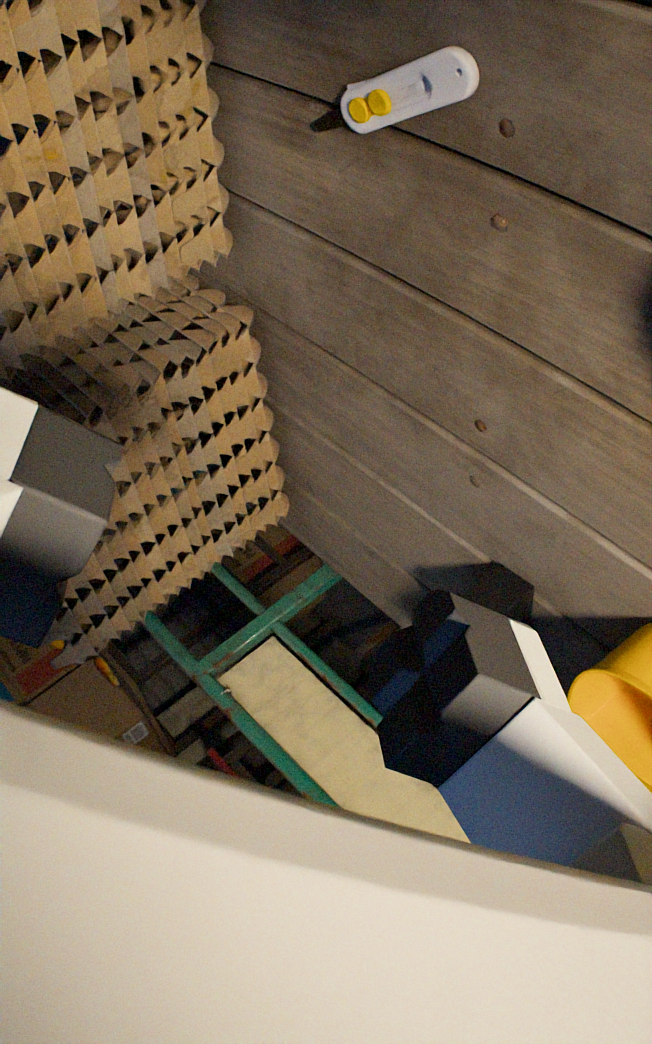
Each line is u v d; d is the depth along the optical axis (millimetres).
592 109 408
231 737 2864
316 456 927
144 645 3413
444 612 98
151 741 2579
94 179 612
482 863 51
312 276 718
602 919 52
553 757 88
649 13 350
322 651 3088
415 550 874
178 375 794
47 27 497
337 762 938
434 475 757
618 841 76
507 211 502
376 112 514
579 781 85
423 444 741
